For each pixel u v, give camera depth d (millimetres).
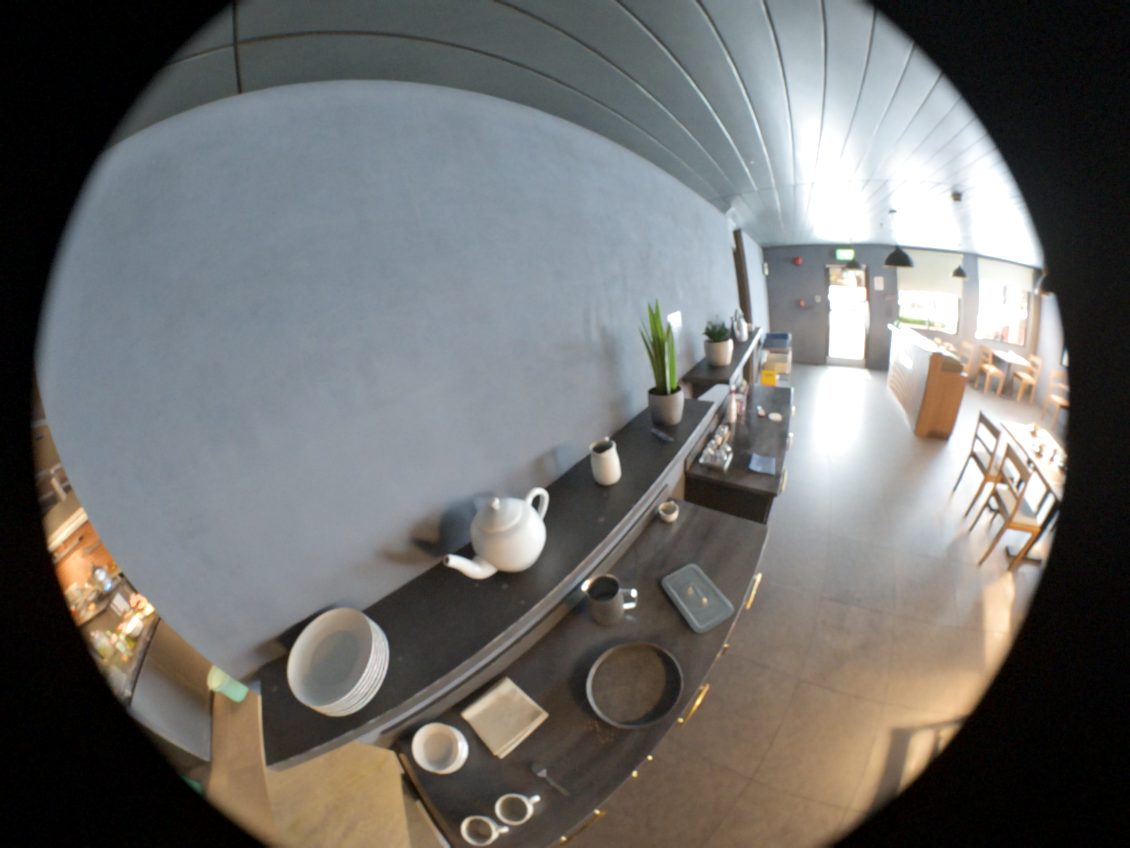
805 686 610
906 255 876
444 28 172
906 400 1815
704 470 1359
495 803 243
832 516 1468
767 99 351
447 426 507
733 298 1965
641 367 951
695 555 910
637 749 355
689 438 738
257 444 278
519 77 360
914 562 702
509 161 493
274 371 290
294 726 139
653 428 846
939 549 590
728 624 612
